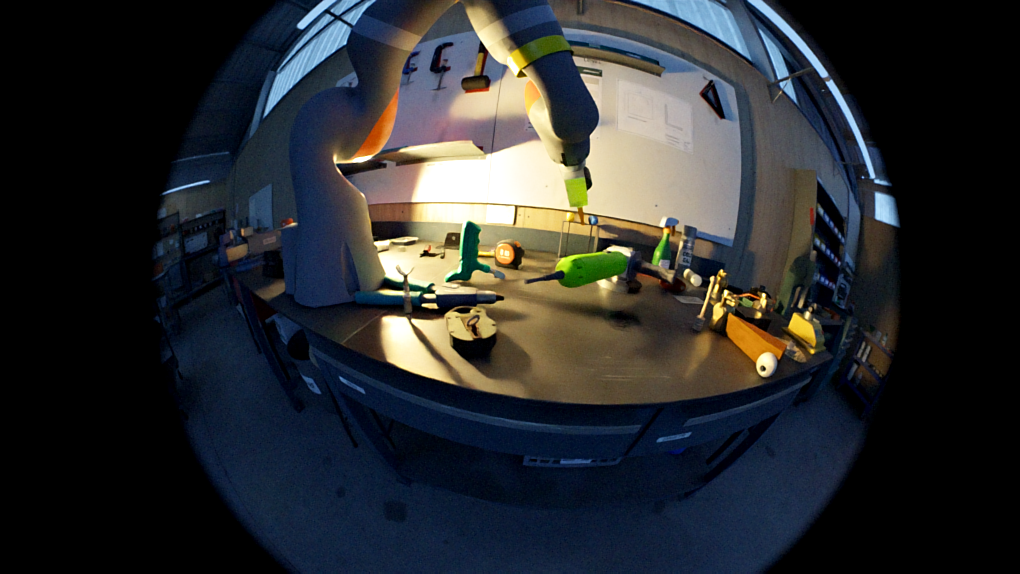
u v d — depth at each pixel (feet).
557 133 1.048
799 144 1.318
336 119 0.671
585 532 1.462
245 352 2.241
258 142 2.396
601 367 0.790
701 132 1.956
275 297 0.832
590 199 2.543
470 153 2.382
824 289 1.963
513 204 2.783
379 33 0.378
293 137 0.535
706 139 1.976
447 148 2.101
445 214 2.913
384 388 0.812
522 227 2.822
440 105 2.260
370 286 1.167
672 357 0.843
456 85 2.139
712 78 1.508
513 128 2.333
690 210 2.385
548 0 1.446
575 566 0.950
